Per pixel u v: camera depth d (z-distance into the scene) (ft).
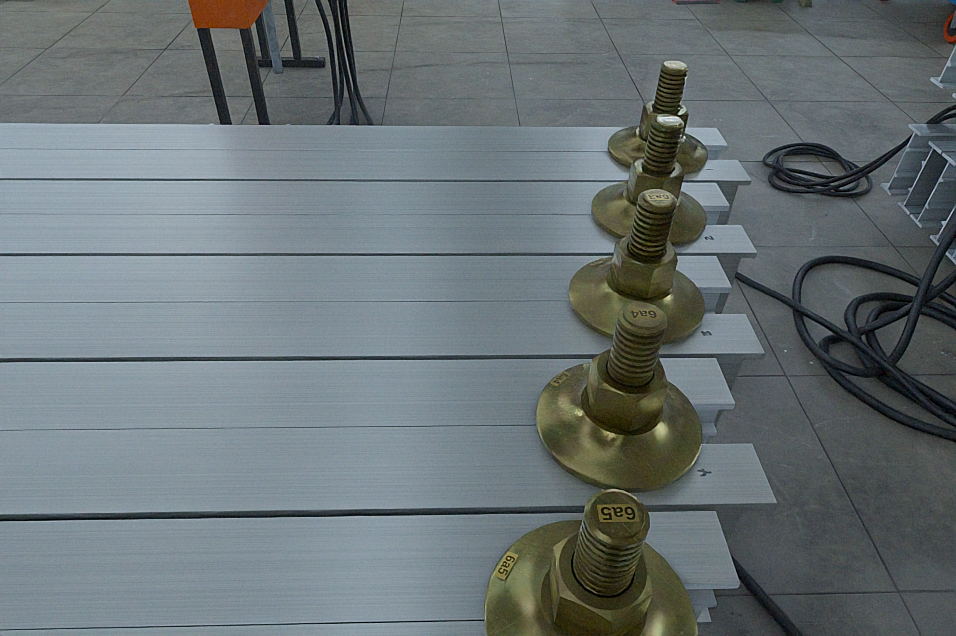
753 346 2.130
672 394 1.920
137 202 2.697
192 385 1.954
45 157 2.961
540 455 1.789
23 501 1.651
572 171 2.964
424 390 1.958
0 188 2.757
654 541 1.604
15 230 2.531
